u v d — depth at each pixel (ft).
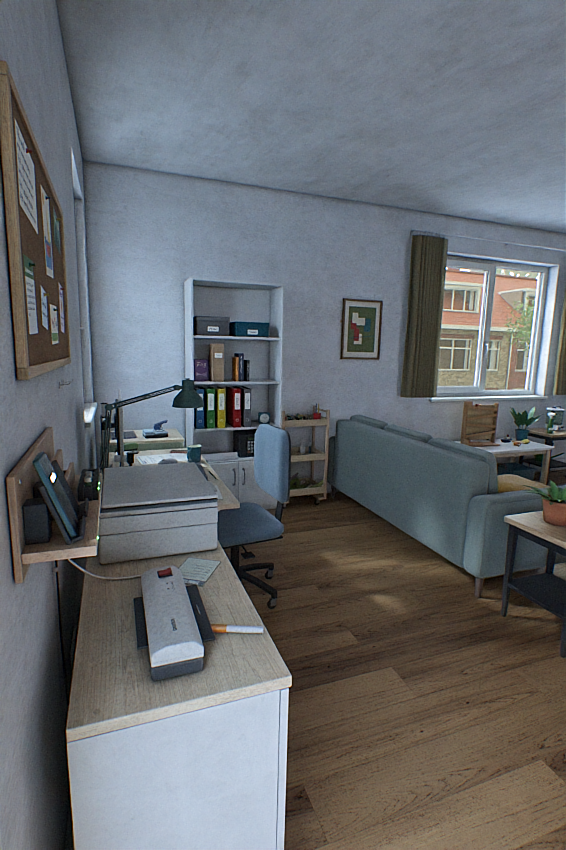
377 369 14.480
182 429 12.638
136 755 2.681
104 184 10.977
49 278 3.886
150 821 2.789
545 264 16.298
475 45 6.417
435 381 14.961
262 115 8.501
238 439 12.521
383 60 6.805
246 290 12.498
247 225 12.318
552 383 17.243
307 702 5.862
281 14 5.909
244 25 6.127
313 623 7.572
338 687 6.137
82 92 7.836
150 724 2.678
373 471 11.444
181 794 2.833
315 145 9.705
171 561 4.532
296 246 12.889
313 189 12.374
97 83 7.558
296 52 6.667
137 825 2.762
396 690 6.102
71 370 6.068
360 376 14.309
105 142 9.760
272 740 3.006
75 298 7.199
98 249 11.169
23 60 3.256
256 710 2.922
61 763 3.742
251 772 2.991
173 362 12.249
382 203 13.413
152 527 4.502
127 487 4.866
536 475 17.199
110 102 8.145
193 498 4.599
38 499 2.525
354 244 13.491
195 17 5.994
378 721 5.582
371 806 4.526
